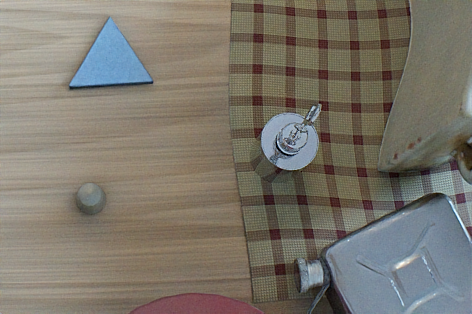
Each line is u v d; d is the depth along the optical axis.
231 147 0.482
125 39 0.503
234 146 0.481
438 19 0.459
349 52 0.502
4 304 0.450
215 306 0.399
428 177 0.472
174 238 0.463
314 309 0.446
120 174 0.477
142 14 0.514
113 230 0.465
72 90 0.496
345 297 0.423
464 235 0.431
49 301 0.450
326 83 0.495
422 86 0.446
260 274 0.454
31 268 0.457
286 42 0.505
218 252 0.460
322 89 0.494
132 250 0.461
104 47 0.501
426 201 0.439
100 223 0.467
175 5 0.516
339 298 0.426
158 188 0.474
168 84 0.497
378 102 0.490
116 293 0.452
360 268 0.428
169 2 0.517
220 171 0.477
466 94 0.374
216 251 0.460
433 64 0.444
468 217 0.463
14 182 0.476
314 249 0.458
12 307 0.449
